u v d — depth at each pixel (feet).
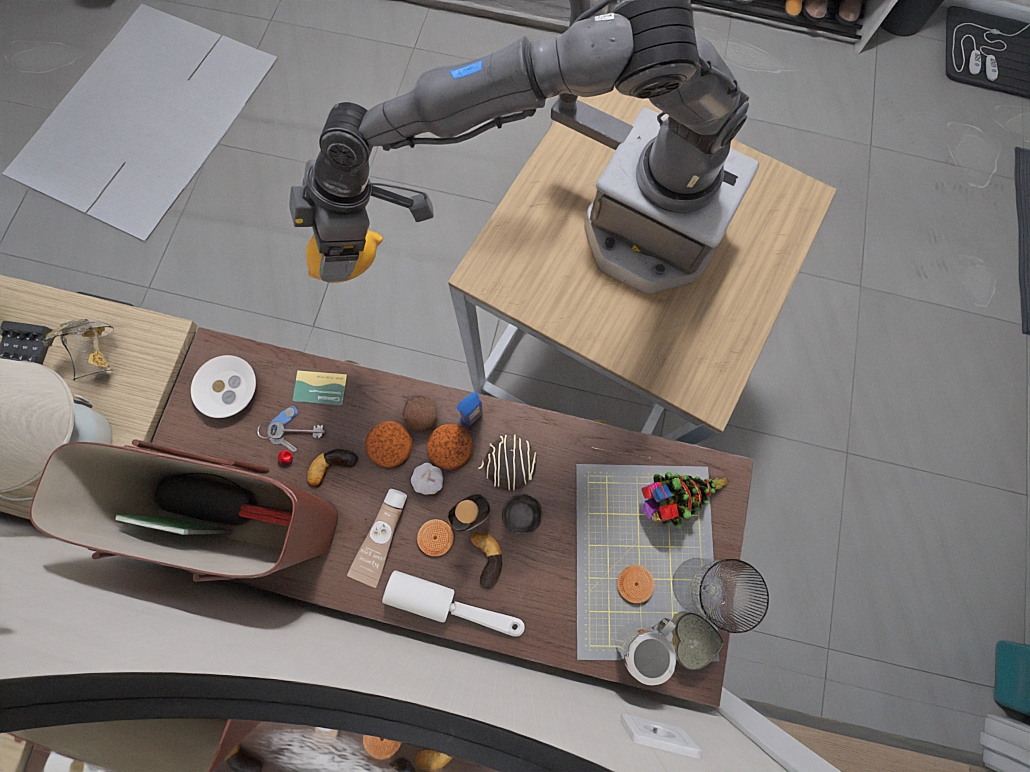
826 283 6.449
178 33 7.219
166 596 2.521
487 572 2.887
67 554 2.799
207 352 3.229
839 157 6.898
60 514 2.363
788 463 5.904
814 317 6.337
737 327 3.264
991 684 5.362
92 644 1.733
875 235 6.625
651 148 2.801
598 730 2.173
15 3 7.379
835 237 6.607
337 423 3.132
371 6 7.410
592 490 3.048
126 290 6.308
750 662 5.396
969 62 7.312
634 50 1.482
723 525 3.017
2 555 2.452
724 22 7.424
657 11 1.443
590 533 2.989
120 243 6.459
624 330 3.249
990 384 6.164
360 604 2.889
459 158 6.809
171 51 7.149
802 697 5.321
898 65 7.290
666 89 1.590
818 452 5.939
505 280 3.320
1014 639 5.471
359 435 3.117
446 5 7.354
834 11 7.316
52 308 3.460
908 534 5.727
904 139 6.985
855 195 6.761
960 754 5.190
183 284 6.336
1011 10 7.386
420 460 3.086
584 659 2.828
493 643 2.850
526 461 3.035
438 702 2.044
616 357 3.206
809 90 7.159
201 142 6.799
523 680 2.656
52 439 2.666
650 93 1.610
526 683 2.615
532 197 3.467
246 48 7.159
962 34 7.436
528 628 2.871
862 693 5.332
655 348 3.223
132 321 3.445
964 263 6.548
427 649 2.794
